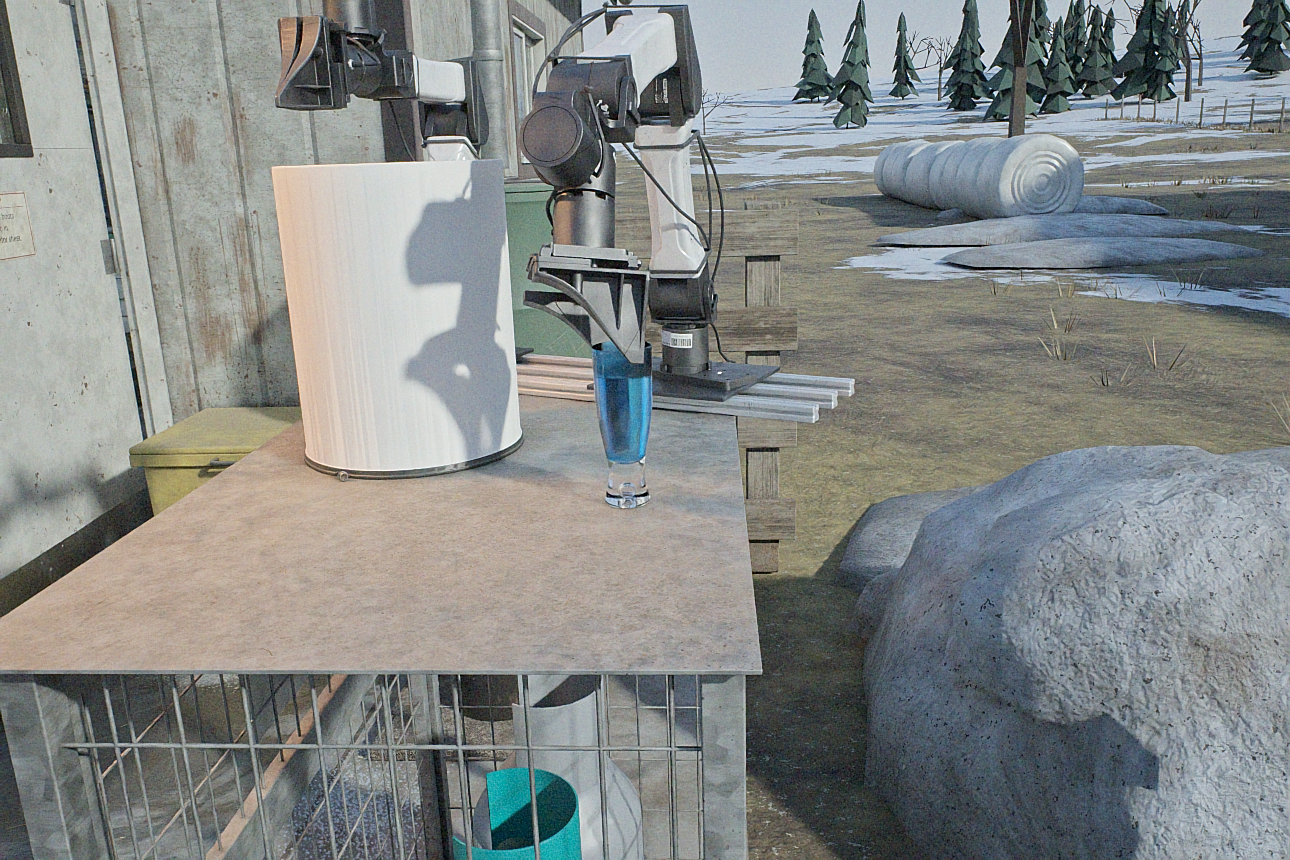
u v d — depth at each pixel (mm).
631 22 1066
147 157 2945
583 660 658
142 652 688
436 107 1550
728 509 926
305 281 1018
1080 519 1768
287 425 2856
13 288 2565
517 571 802
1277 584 1639
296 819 2068
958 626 1840
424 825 1679
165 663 672
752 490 3128
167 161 2945
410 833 2013
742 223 2891
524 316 2331
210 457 2671
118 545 886
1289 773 1503
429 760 1693
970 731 1854
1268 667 1571
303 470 1085
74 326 2822
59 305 2755
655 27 1056
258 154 2923
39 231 2676
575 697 1579
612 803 1489
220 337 3077
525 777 1281
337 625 719
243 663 668
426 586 780
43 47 2712
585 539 865
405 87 1321
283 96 1095
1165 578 1634
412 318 1009
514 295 2314
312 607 749
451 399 1045
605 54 957
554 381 1380
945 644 1988
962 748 1854
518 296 2318
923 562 2303
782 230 2890
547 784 1274
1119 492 1822
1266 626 1603
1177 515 1709
